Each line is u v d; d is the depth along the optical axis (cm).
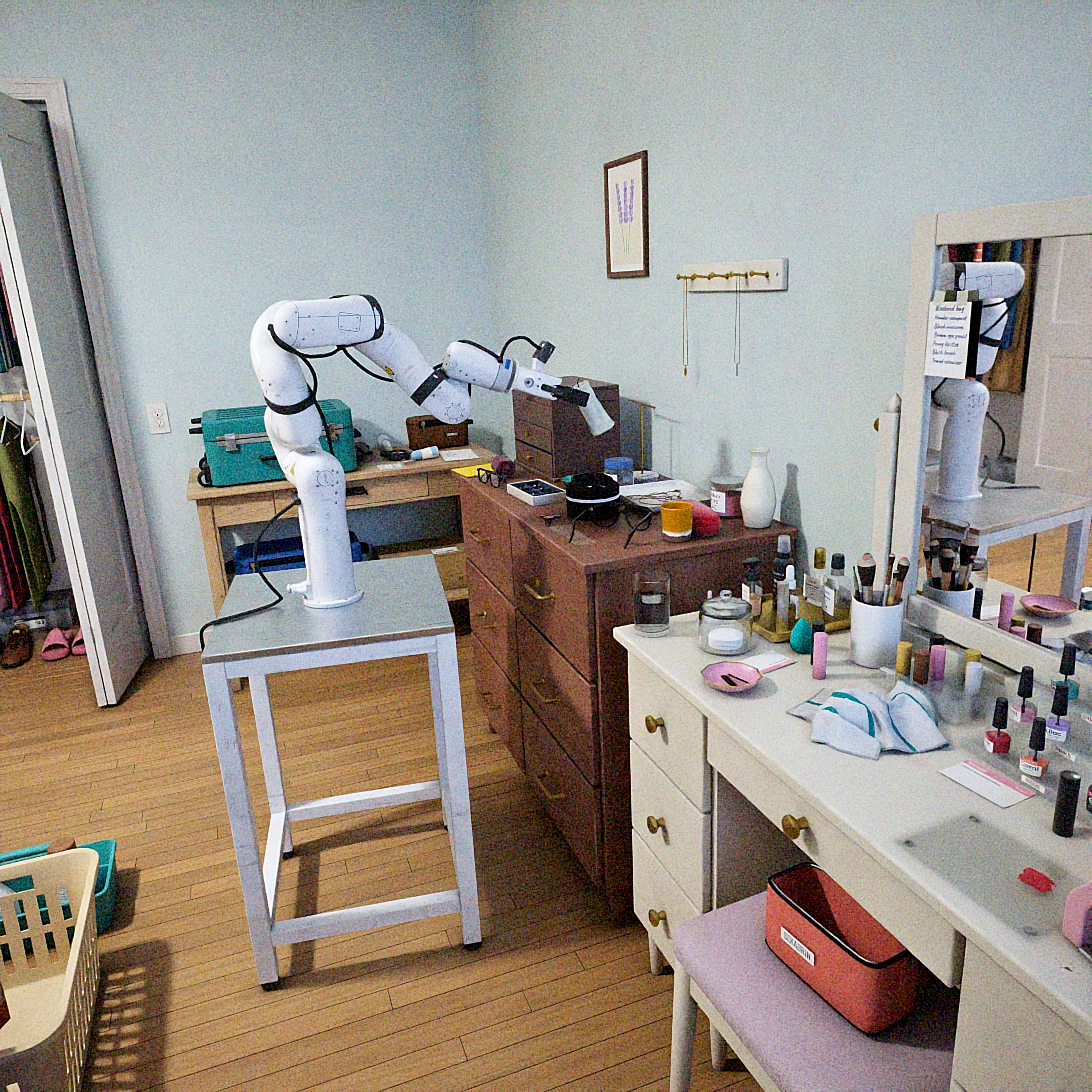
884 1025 106.1
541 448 234.2
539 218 289.8
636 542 171.9
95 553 300.7
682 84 195.0
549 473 228.6
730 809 136.3
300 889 206.4
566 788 194.9
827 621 153.1
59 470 279.1
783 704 125.6
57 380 279.3
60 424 278.1
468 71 329.6
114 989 179.2
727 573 174.0
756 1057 108.8
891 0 135.1
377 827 228.7
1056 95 111.8
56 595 388.1
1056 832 94.2
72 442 286.9
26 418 375.8
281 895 204.7
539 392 178.8
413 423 336.5
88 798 249.1
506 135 308.3
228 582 347.0
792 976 116.4
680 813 144.1
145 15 289.9
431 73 325.2
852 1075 101.8
